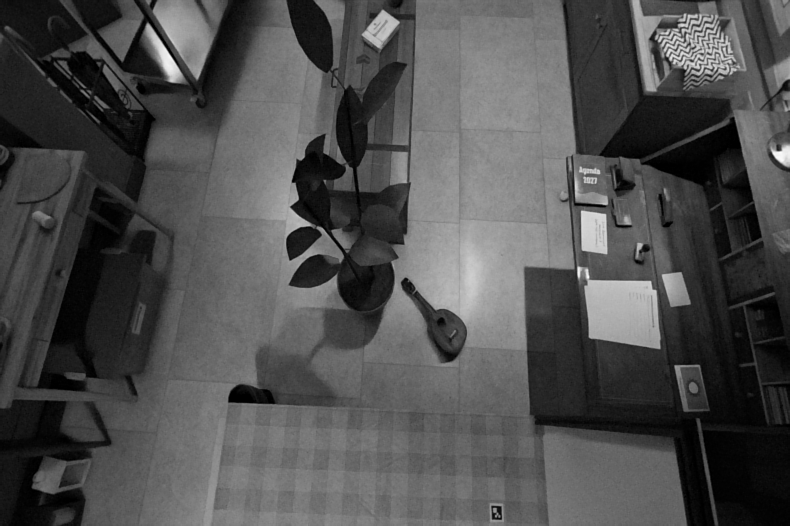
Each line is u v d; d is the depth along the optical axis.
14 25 2.654
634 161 1.741
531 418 1.469
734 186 1.609
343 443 1.448
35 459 2.024
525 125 2.690
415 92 2.772
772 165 1.391
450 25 2.941
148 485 2.077
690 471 0.658
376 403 2.186
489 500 1.393
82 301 2.077
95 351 2.003
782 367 1.410
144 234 2.480
